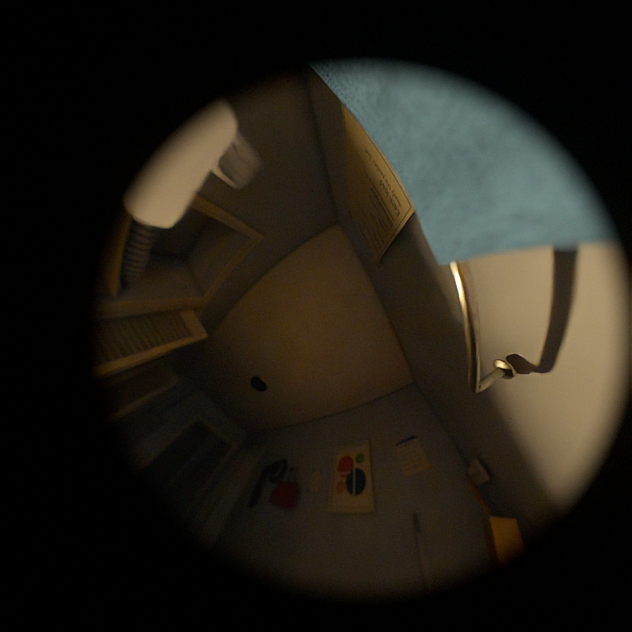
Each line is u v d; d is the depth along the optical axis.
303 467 0.883
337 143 0.171
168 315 0.374
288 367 1.221
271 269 0.889
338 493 0.588
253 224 0.419
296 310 1.027
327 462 0.879
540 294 0.066
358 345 1.166
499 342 0.141
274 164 0.227
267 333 1.081
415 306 0.422
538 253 0.053
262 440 1.462
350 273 0.952
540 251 0.051
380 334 1.140
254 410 1.492
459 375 0.312
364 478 0.649
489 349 0.167
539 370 0.084
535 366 0.089
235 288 0.771
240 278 0.718
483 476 0.238
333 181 0.374
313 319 1.063
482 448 0.271
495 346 0.151
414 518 0.325
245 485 0.734
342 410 1.476
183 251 0.398
